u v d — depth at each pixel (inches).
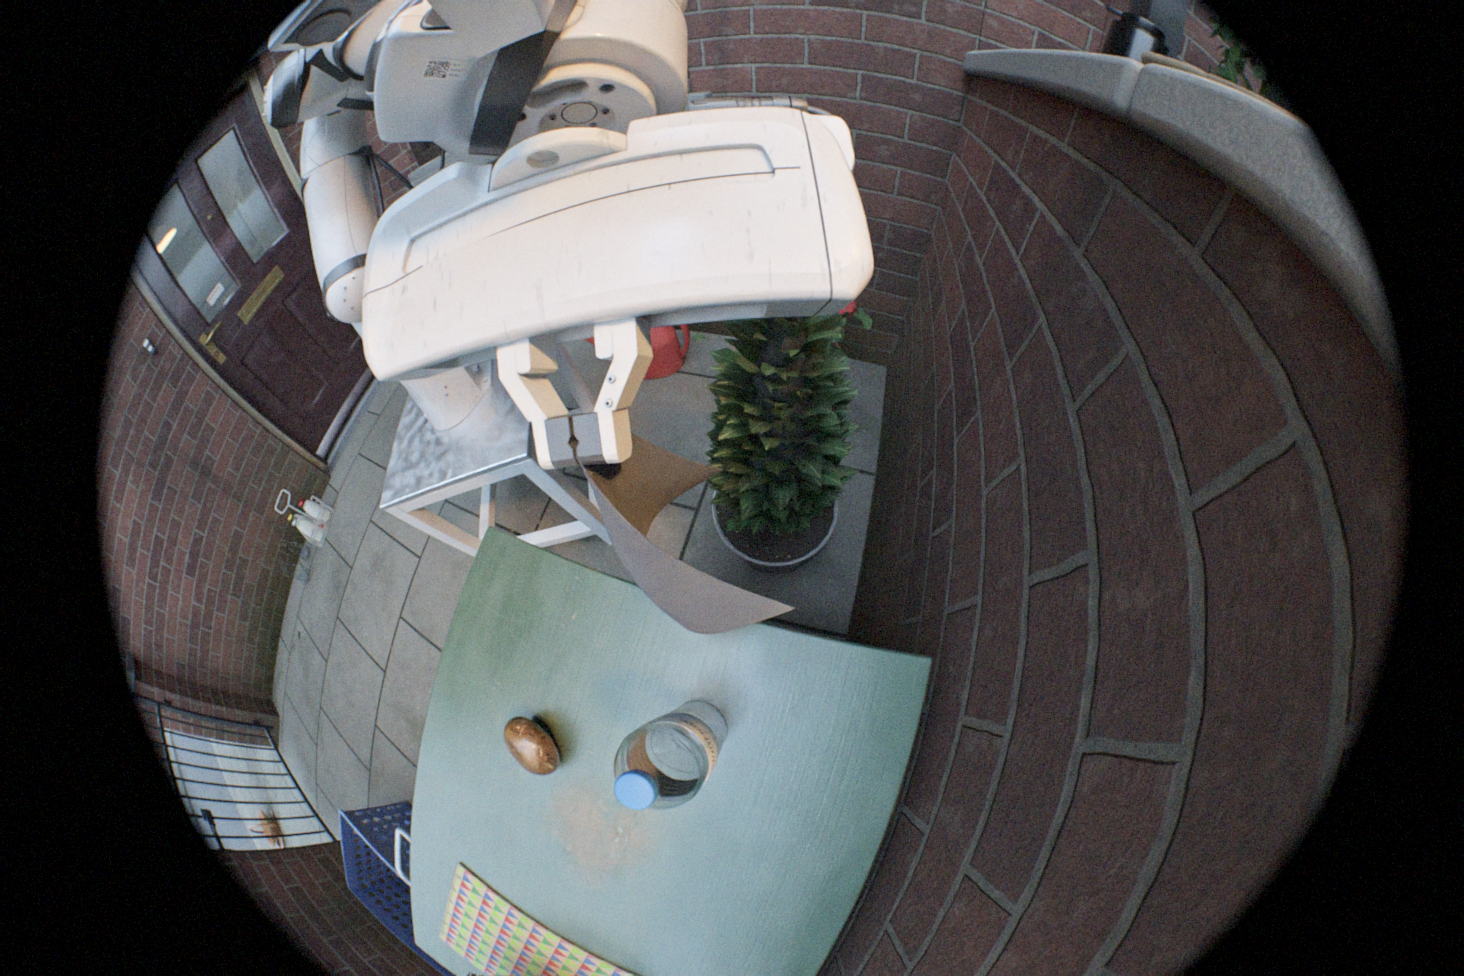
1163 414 4.59
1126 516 5.52
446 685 10.85
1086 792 3.61
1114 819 2.53
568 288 3.73
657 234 3.62
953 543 15.60
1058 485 8.54
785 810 9.32
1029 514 9.86
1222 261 2.20
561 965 4.59
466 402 21.76
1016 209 11.58
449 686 10.85
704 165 3.48
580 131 2.83
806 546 28.84
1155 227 3.89
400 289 3.48
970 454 15.79
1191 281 3.24
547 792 9.29
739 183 3.49
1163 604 3.86
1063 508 8.10
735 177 3.55
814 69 17.62
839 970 5.66
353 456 44.89
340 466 44.11
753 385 16.35
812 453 19.65
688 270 3.75
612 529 5.78
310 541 33.84
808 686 11.34
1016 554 10.10
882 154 23.45
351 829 10.79
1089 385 7.44
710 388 16.70
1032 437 10.44
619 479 6.65
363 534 37.85
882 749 10.16
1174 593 3.65
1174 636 3.33
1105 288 6.41
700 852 8.53
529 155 2.93
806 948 6.12
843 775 9.83
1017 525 10.46
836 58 16.23
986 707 8.76
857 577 35.33
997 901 3.51
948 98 16.52
